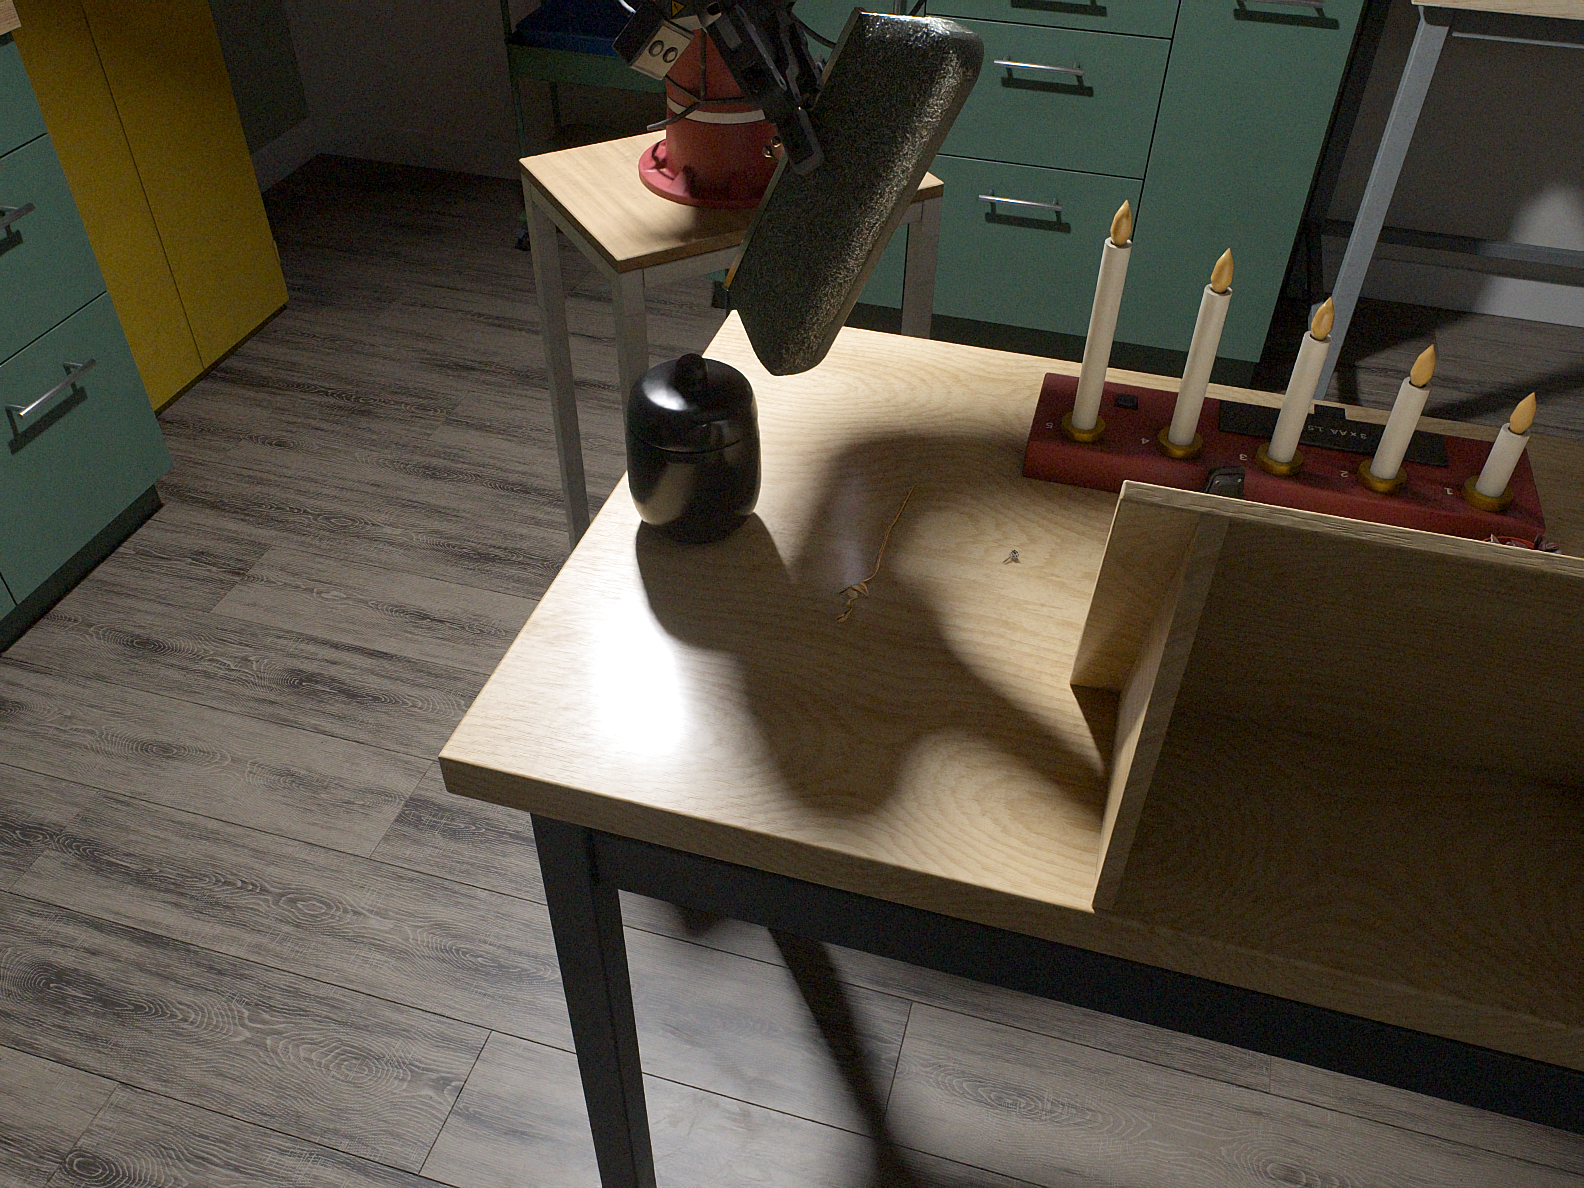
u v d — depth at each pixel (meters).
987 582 0.935
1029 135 2.464
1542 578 0.517
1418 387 0.915
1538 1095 0.770
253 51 3.291
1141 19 2.278
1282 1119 1.528
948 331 2.853
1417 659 0.644
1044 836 0.762
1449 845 0.760
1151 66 2.323
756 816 0.770
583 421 2.621
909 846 0.755
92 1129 1.501
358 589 2.223
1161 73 2.326
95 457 2.128
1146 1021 0.833
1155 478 0.997
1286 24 2.219
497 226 3.283
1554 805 0.784
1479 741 0.752
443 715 2.003
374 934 1.704
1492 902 0.730
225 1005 1.623
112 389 2.136
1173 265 2.548
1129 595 0.659
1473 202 2.863
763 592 0.924
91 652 2.098
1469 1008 0.683
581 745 0.811
